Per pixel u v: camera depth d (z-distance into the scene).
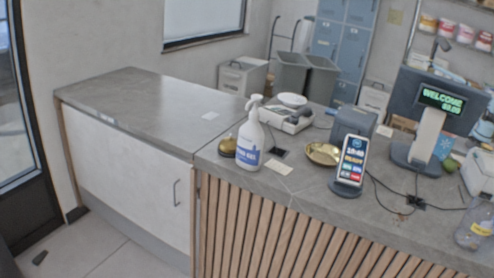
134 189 1.334
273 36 3.624
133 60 1.844
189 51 2.352
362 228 0.785
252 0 2.998
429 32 2.519
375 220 0.785
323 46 2.928
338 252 0.922
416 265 0.779
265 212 0.992
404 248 0.739
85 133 1.385
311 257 0.971
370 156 1.112
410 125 2.814
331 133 1.132
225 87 2.820
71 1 1.295
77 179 1.644
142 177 1.261
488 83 2.478
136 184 1.308
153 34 1.924
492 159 0.885
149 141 1.180
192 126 1.174
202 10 2.443
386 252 0.815
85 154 1.466
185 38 2.311
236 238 1.119
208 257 1.265
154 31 1.922
